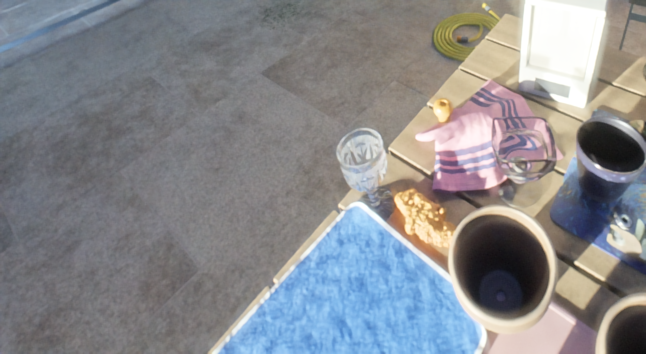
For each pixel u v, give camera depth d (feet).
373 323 1.449
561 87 2.217
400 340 1.403
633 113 2.189
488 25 6.786
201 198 4.466
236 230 4.139
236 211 4.313
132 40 7.124
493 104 2.128
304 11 7.601
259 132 5.206
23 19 7.954
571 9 1.918
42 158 5.057
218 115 5.497
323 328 1.445
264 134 5.173
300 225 4.144
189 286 3.722
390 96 5.610
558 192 1.826
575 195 1.809
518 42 2.761
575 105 2.249
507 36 2.824
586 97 2.188
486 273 1.542
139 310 3.581
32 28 7.653
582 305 1.464
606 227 1.684
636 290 1.494
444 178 1.890
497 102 2.225
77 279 3.830
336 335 1.426
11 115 5.728
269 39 6.911
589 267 1.567
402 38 6.716
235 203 4.392
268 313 1.494
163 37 7.147
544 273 1.344
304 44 6.734
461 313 1.459
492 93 2.364
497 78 2.477
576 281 1.530
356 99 5.600
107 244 4.095
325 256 1.652
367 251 1.659
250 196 4.452
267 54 6.565
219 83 6.042
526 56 2.207
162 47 6.896
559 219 1.723
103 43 7.098
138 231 4.190
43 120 5.609
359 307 1.493
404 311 1.475
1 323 3.558
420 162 2.008
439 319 1.448
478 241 1.484
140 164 4.894
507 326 1.166
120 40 7.146
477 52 2.697
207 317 3.506
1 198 4.611
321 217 4.209
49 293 3.741
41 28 7.635
